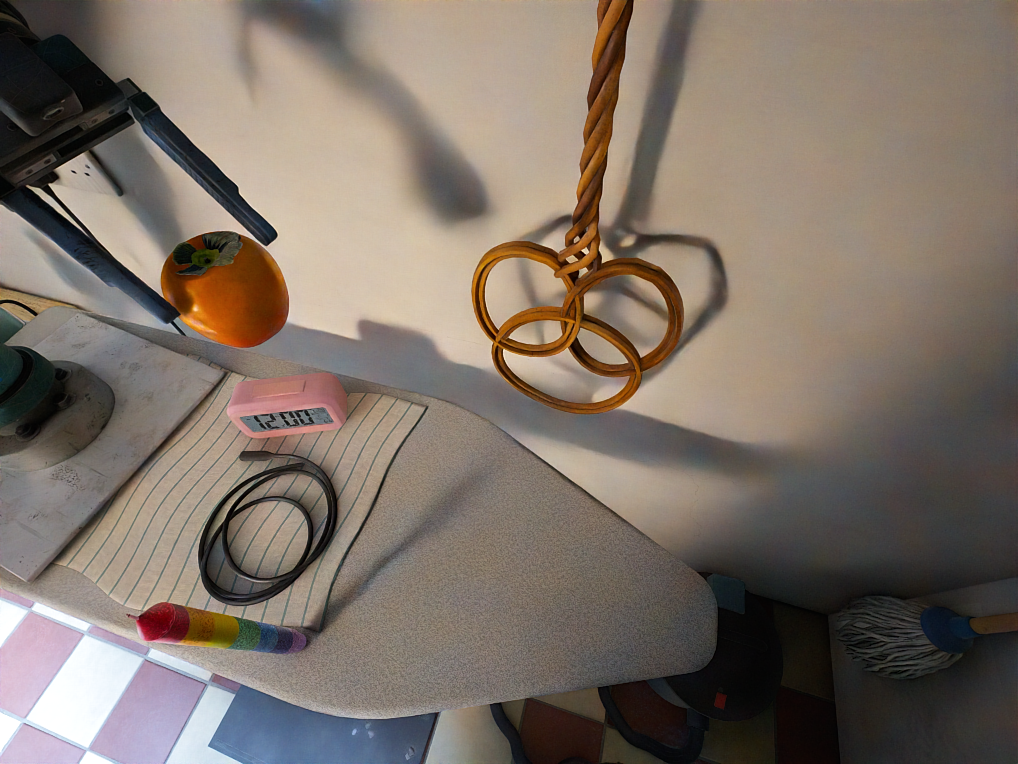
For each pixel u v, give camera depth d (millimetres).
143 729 1131
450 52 350
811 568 1004
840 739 1094
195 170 297
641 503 975
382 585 506
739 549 1034
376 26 349
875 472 640
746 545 1002
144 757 1100
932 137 307
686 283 465
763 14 281
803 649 1209
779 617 1253
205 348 702
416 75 371
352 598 499
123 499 565
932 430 538
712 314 489
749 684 902
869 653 882
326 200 513
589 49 322
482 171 427
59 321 738
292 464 583
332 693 450
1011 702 732
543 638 475
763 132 334
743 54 300
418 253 541
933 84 285
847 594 1073
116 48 429
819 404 557
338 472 582
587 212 346
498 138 396
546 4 308
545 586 503
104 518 552
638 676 457
